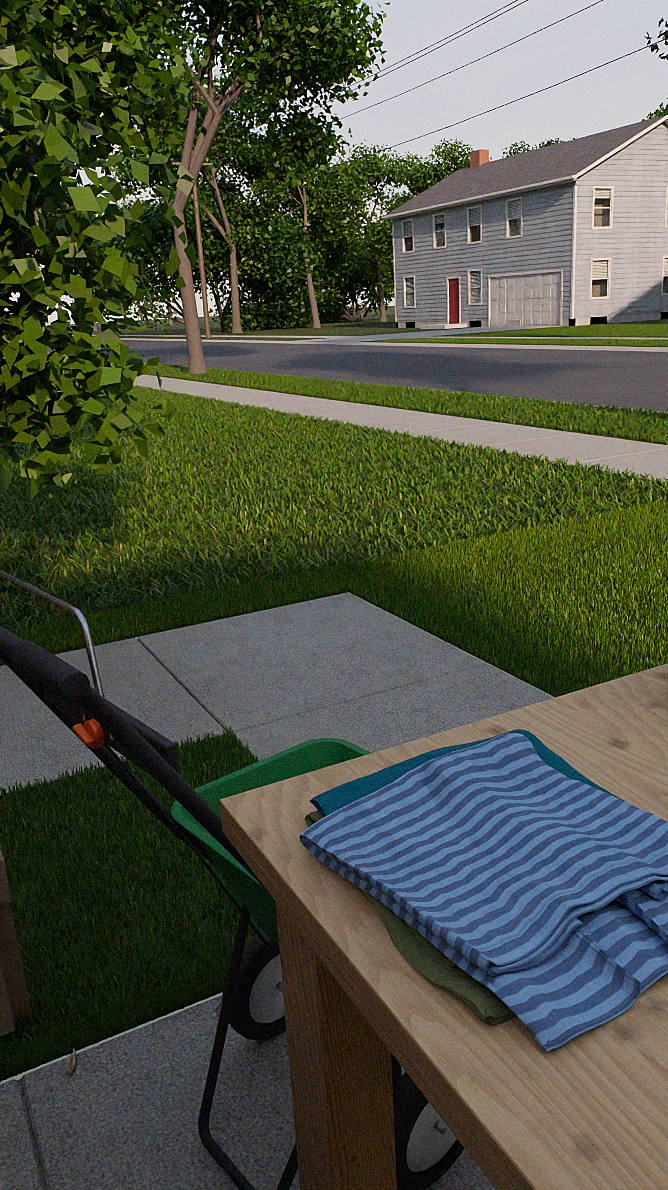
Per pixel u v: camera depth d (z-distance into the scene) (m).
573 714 1.027
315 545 5.205
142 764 0.960
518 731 0.918
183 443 9.649
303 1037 0.889
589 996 0.604
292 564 4.731
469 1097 0.542
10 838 2.415
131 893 2.138
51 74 4.748
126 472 7.962
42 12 4.853
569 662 3.353
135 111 5.145
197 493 6.859
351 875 0.730
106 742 1.108
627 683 1.100
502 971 0.603
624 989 0.606
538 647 3.512
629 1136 0.512
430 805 0.803
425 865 0.724
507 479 6.601
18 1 3.322
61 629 4.006
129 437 10.074
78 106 4.959
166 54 17.282
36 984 1.879
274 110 18.921
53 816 2.468
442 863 0.726
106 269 3.267
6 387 3.351
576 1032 0.575
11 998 1.757
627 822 0.763
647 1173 0.490
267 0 17.919
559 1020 0.577
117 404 14.166
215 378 18.644
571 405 10.711
